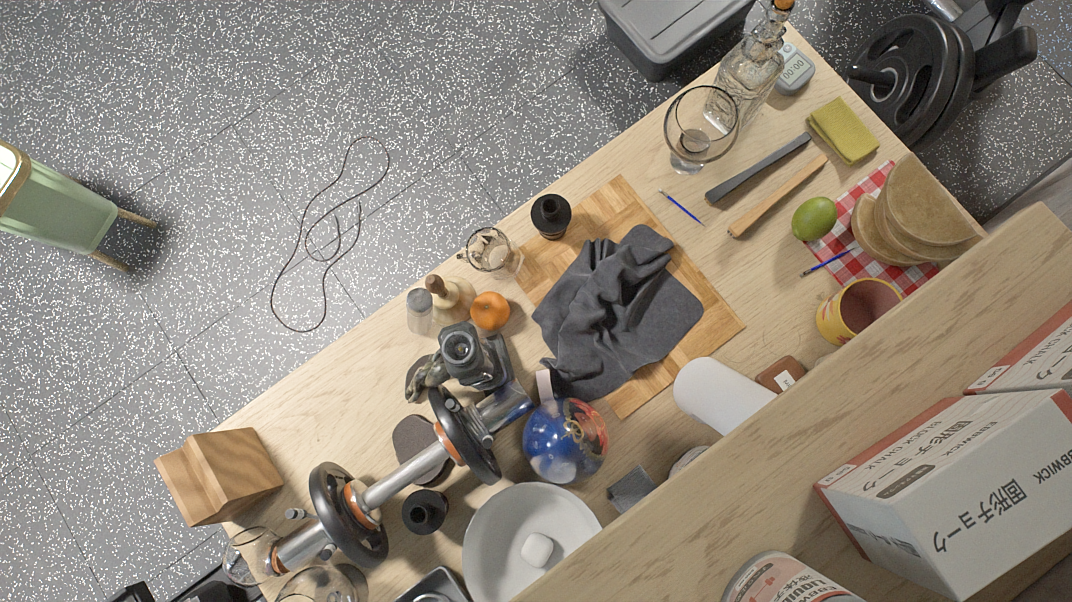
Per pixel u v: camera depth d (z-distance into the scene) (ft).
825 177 3.347
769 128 3.415
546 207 3.171
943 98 3.726
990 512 0.911
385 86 6.516
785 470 1.233
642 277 3.191
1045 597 1.128
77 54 6.831
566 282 3.239
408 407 3.280
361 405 3.299
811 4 6.359
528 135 6.315
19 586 5.865
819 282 3.251
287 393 3.336
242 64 6.674
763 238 3.311
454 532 3.154
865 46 4.264
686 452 3.051
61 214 5.333
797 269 3.271
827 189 3.334
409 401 2.995
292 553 2.859
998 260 1.276
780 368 3.112
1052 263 1.268
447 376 2.673
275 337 6.122
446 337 2.167
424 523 2.909
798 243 3.294
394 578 3.135
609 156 3.448
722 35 6.364
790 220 3.319
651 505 1.238
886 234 2.968
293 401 3.327
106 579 5.822
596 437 2.771
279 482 3.218
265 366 6.077
